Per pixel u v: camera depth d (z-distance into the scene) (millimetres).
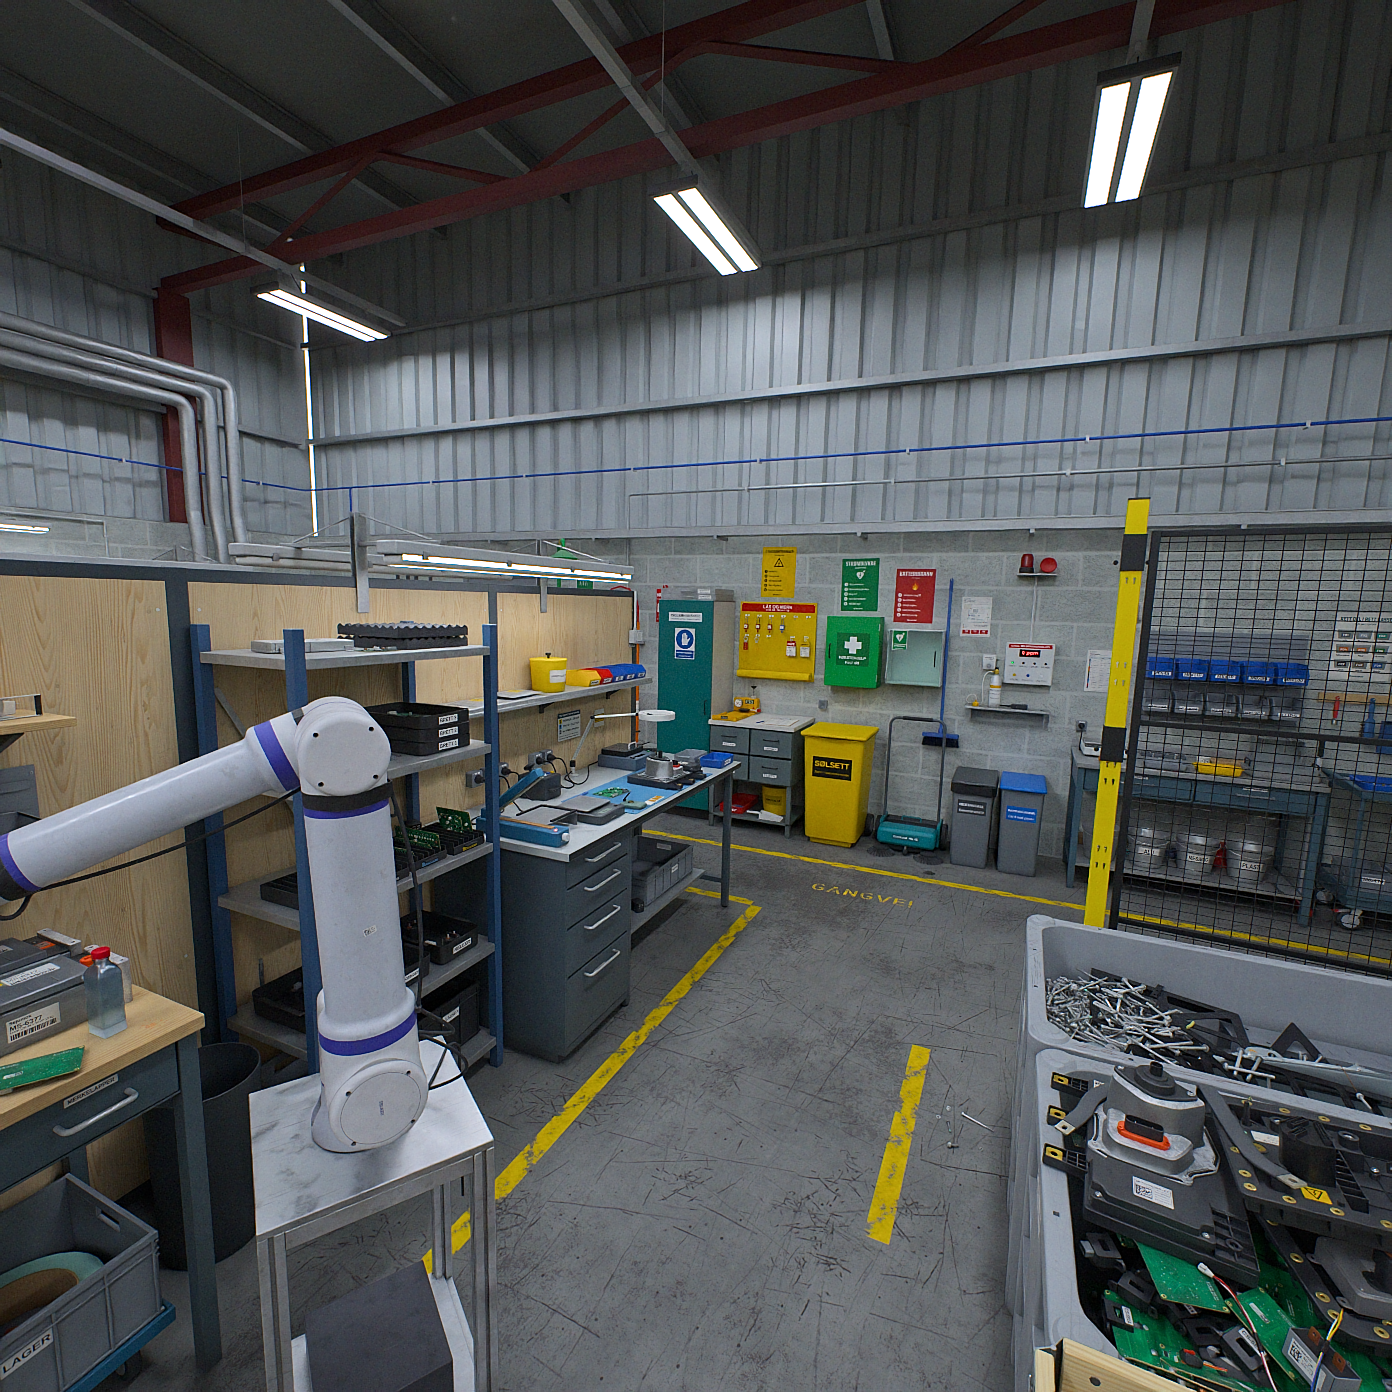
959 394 5373
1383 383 4364
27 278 5955
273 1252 1201
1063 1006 2098
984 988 3456
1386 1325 1053
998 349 5229
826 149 5532
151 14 4665
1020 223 5045
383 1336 1524
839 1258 2006
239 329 7497
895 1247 2044
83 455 6387
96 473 6486
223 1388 1642
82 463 6385
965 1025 3144
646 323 6378
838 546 5735
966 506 5406
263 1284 1192
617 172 4769
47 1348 1459
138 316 6688
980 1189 2256
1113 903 2461
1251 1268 1116
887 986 3453
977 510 5378
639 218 6248
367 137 5563
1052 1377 830
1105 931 2334
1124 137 3854
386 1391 1419
